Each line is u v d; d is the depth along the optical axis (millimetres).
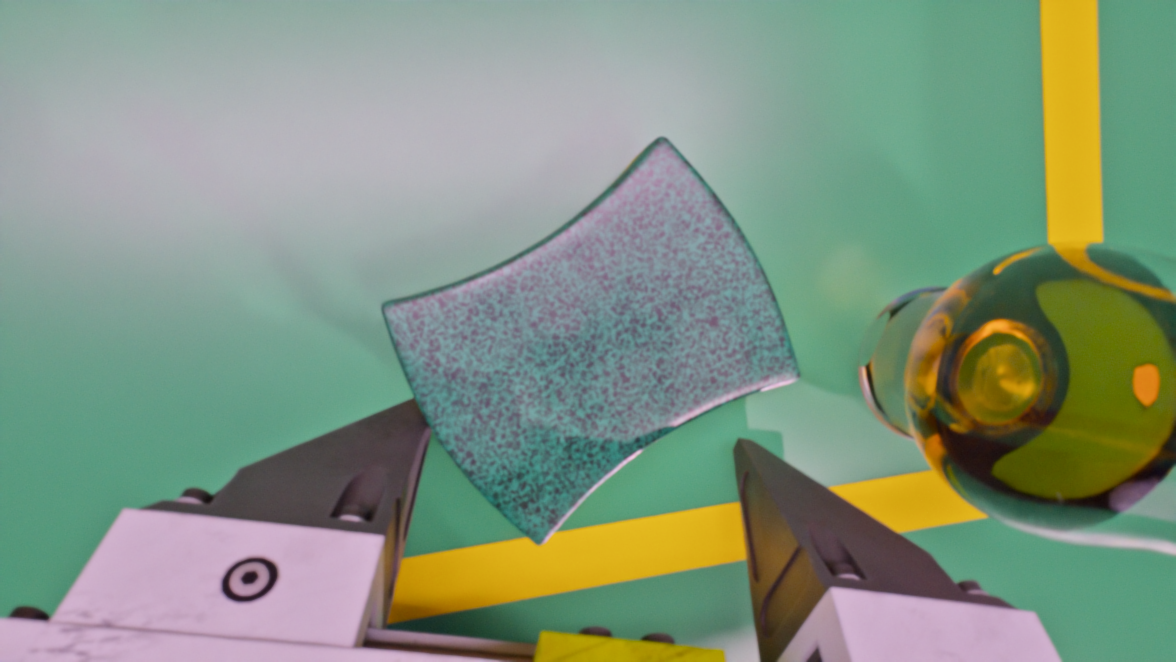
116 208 177
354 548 120
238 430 186
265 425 186
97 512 183
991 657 128
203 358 183
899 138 204
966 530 219
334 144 183
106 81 174
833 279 205
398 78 183
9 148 172
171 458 184
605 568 203
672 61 193
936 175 207
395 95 184
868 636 127
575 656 102
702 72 194
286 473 138
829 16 198
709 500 206
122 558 111
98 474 182
